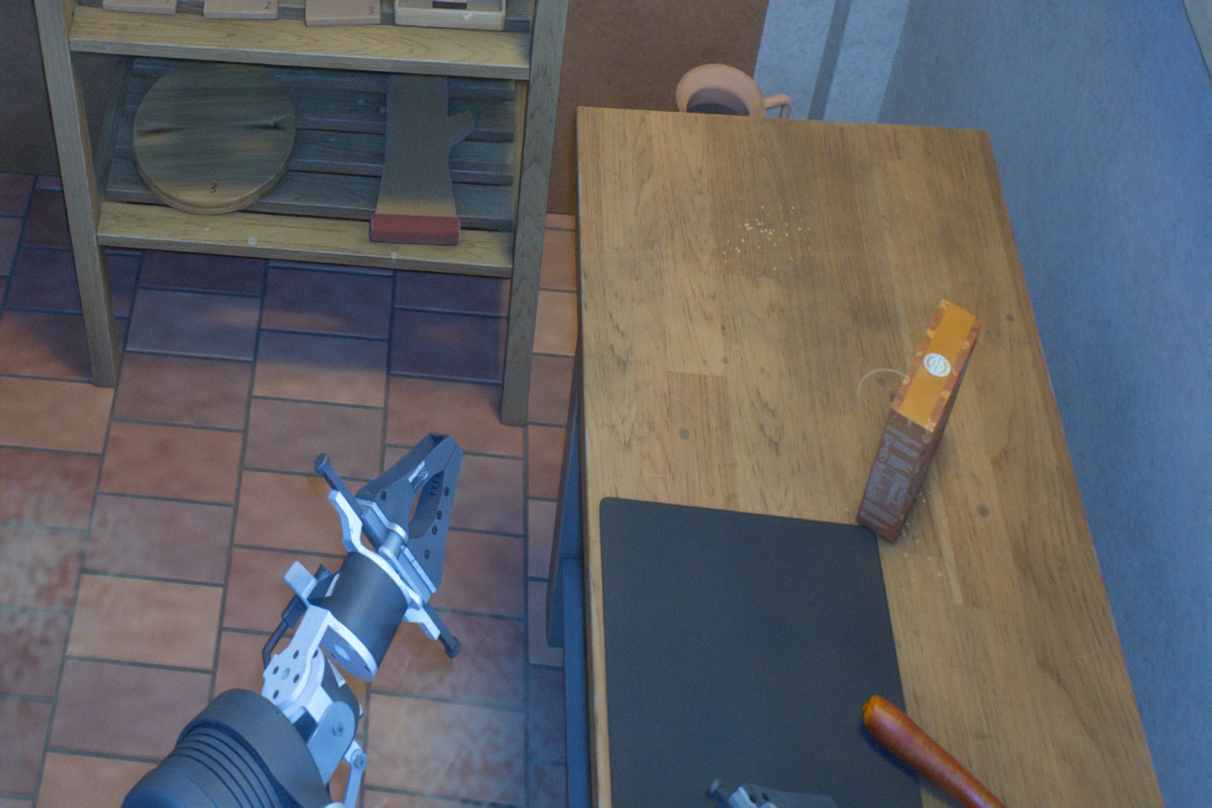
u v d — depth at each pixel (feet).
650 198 5.622
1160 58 5.052
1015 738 4.407
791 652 4.555
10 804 7.197
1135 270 5.146
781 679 4.508
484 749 7.237
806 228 5.505
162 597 7.772
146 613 7.725
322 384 8.495
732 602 4.653
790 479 4.908
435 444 3.889
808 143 5.743
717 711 4.458
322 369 8.556
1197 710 4.682
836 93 8.043
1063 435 4.971
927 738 4.313
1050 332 5.785
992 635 4.585
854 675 4.510
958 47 6.916
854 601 4.644
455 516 7.967
